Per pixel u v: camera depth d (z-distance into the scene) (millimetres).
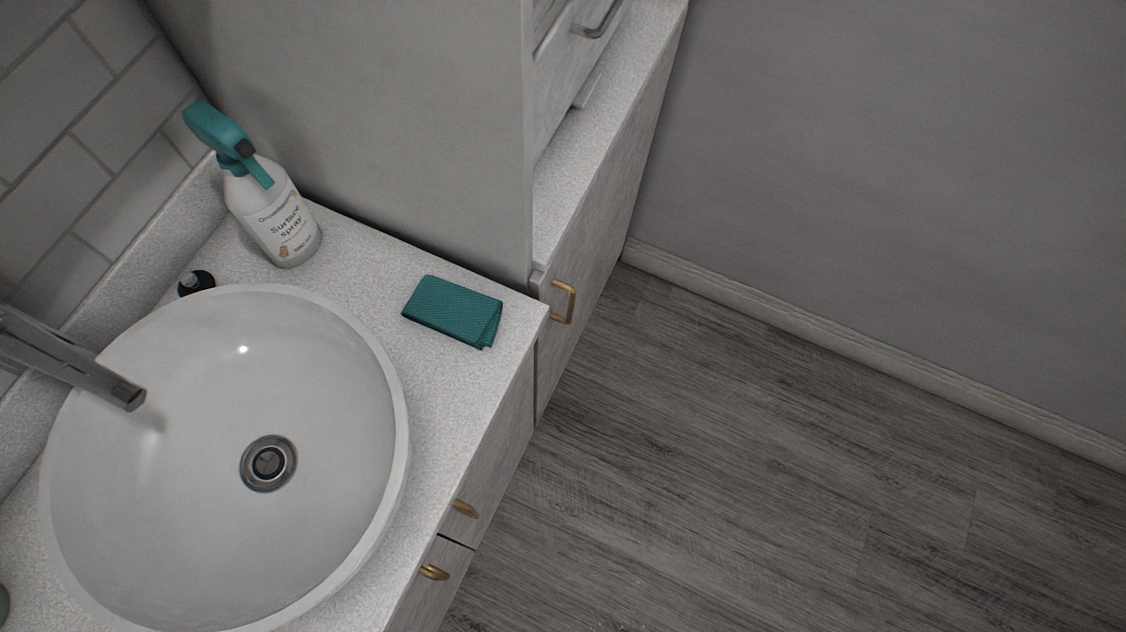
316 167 769
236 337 709
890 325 1528
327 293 788
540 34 606
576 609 1456
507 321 778
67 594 647
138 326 631
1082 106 877
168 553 637
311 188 835
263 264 802
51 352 531
